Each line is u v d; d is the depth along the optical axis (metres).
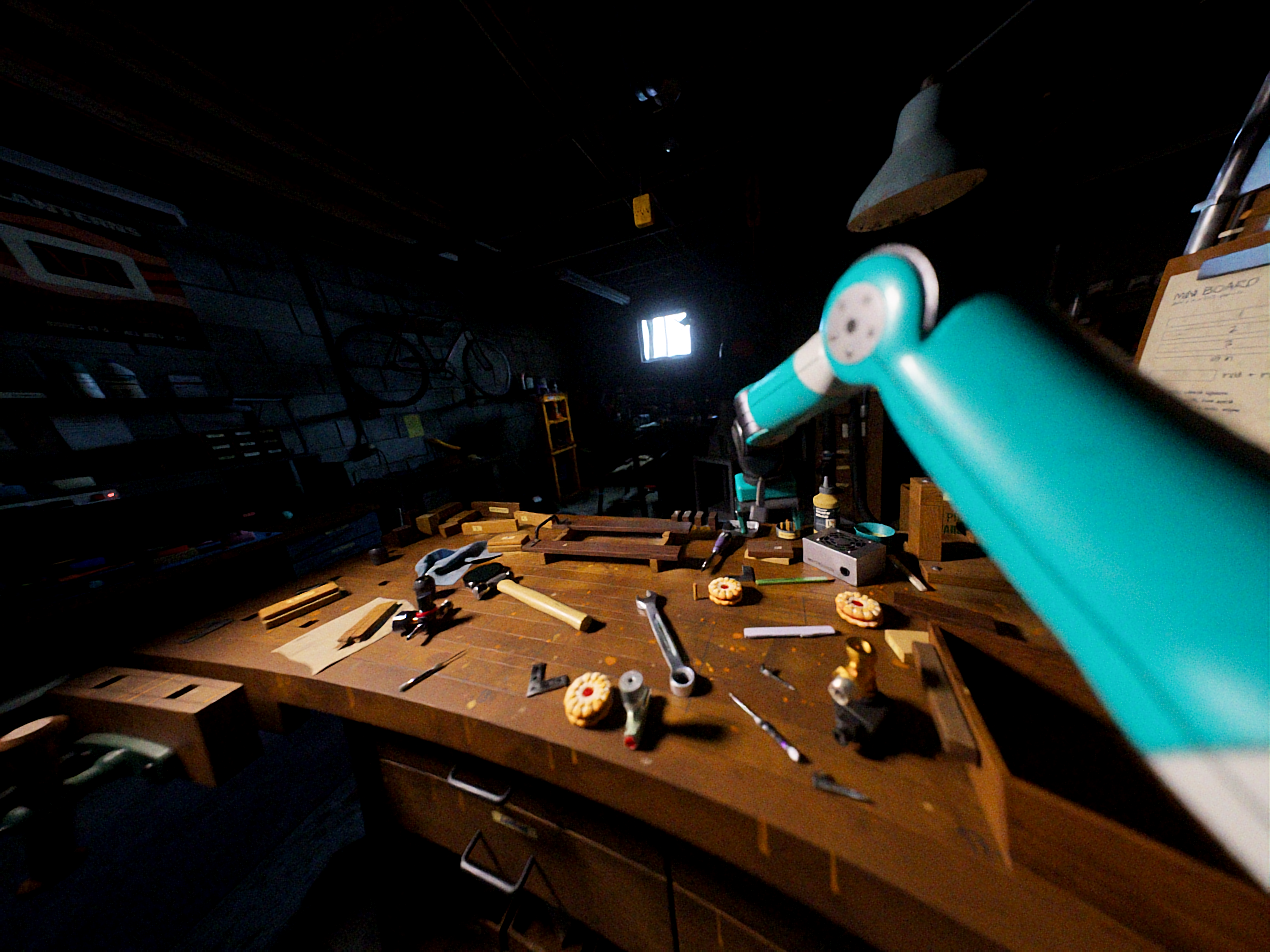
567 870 0.633
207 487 2.091
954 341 0.209
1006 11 1.615
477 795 0.609
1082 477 0.170
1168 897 0.322
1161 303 0.695
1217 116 3.115
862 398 2.672
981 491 0.197
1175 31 1.480
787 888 0.399
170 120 1.299
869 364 0.249
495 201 2.413
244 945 1.117
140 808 1.528
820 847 0.373
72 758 1.830
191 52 1.515
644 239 3.249
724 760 0.444
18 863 1.484
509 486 3.951
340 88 1.628
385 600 0.896
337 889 1.154
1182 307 0.669
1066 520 0.172
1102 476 0.167
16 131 1.943
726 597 0.705
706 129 1.976
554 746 0.492
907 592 0.710
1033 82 1.595
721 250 3.736
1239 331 0.609
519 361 4.509
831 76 1.794
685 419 3.359
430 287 3.426
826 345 0.289
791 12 1.341
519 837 0.666
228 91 1.272
